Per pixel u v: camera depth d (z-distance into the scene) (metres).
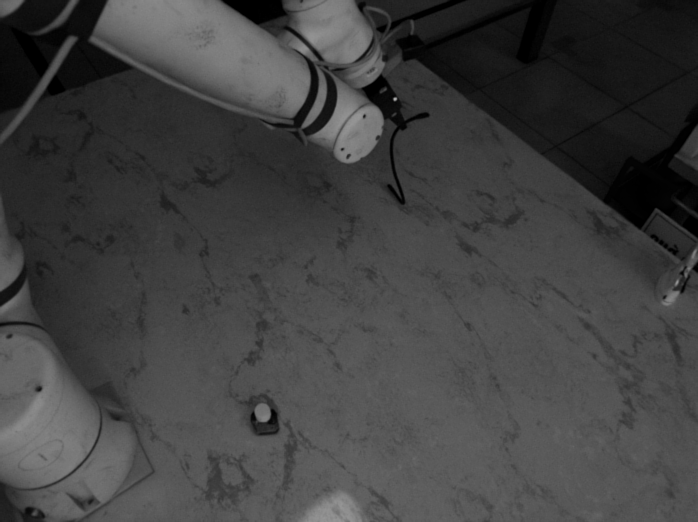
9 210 1.216
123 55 0.478
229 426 0.935
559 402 0.972
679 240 1.277
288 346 1.028
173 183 1.275
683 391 0.989
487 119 1.436
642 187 2.159
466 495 0.875
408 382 0.989
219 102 0.579
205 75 0.577
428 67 2.783
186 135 1.376
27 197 1.241
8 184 1.264
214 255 1.152
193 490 0.872
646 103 2.640
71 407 0.717
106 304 1.076
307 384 0.983
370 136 0.830
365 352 1.024
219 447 0.913
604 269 1.150
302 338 1.039
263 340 1.035
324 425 0.939
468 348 1.033
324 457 0.907
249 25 0.603
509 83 2.716
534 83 2.719
